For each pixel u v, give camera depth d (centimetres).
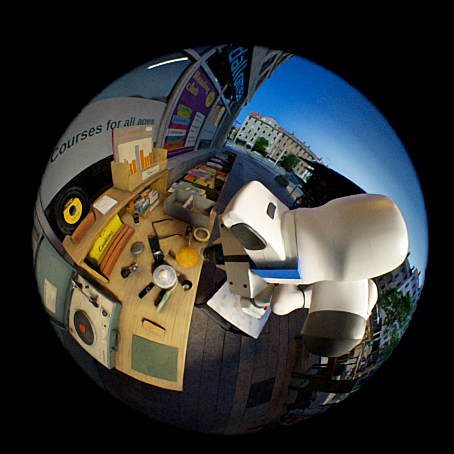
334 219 6.0
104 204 24.6
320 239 6.8
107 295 23.2
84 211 14.4
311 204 301.1
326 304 8.1
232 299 64.9
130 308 28.6
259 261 10.3
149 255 47.3
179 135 131.0
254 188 9.7
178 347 28.1
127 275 34.0
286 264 8.8
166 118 67.5
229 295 65.9
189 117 110.5
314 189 316.2
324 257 6.6
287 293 37.3
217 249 21.6
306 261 7.5
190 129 147.2
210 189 128.4
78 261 10.8
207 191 127.9
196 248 62.3
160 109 47.7
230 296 65.7
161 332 27.8
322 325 6.6
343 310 5.7
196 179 128.6
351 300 5.7
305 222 8.0
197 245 63.7
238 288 16.1
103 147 24.6
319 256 6.9
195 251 60.9
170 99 41.9
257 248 9.3
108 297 21.6
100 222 21.6
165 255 51.6
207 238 66.6
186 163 193.1
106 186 65.2
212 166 186.1
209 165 184.3
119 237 39.7
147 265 44.1
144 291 36.2
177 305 40.3
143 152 37.6
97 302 16.3
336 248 5.7
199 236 68.0
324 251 6.6
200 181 137.8
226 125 335.8
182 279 48.7
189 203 70.2
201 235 69.1
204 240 65.0
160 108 46.2
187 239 63.1
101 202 24.0
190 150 219.1
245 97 198.7
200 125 168.9
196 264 56.6
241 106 254.3
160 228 59.0
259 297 52.4
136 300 32.3
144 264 43.5
